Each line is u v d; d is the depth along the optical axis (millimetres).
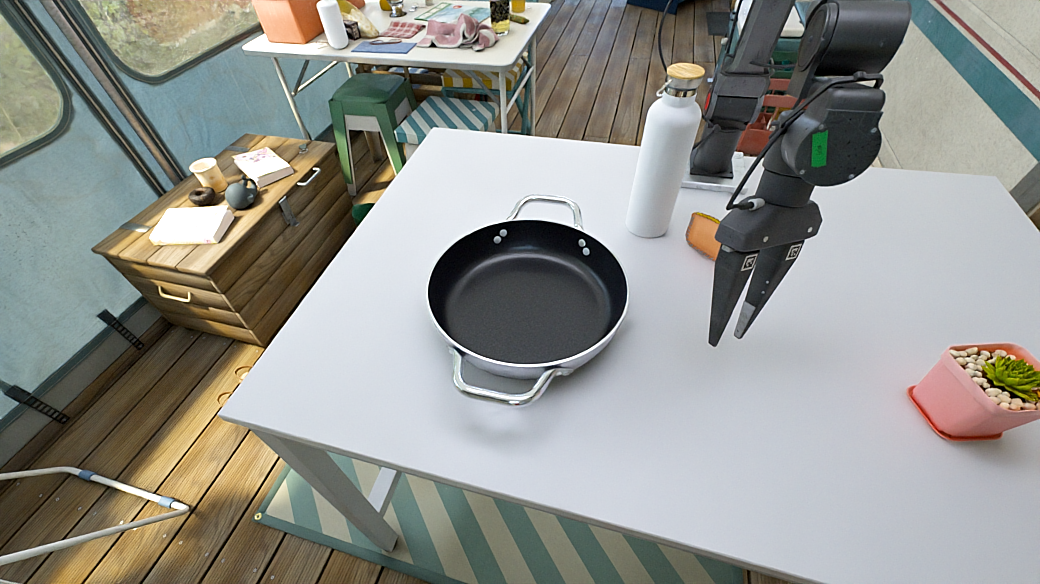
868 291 648
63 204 1338
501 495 489
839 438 506
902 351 578
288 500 1253
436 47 1578
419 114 1792
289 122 2133
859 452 494
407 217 823
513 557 1129
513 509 1206
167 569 1159
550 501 477
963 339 585
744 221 452
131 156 1482
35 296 1316
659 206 698
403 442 530
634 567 1100
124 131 1450
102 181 1424
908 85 1594
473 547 1149
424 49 1571
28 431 1360
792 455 496
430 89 2541
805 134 364
